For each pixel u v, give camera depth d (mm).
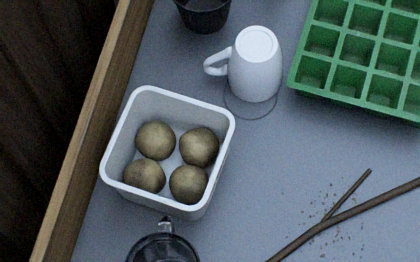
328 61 994
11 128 908
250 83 975
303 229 954
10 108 899
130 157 985
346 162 988
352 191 965
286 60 1053
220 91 1038
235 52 949
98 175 996
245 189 979
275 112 1021
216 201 974
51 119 1044
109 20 1248
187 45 1069
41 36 958
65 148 1166
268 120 1017
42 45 965
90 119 901
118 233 962
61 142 1140
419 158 986
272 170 988
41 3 913
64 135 1110
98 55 1243
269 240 950
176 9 1094
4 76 869
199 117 954
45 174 1070
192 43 1070
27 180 1029
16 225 997
